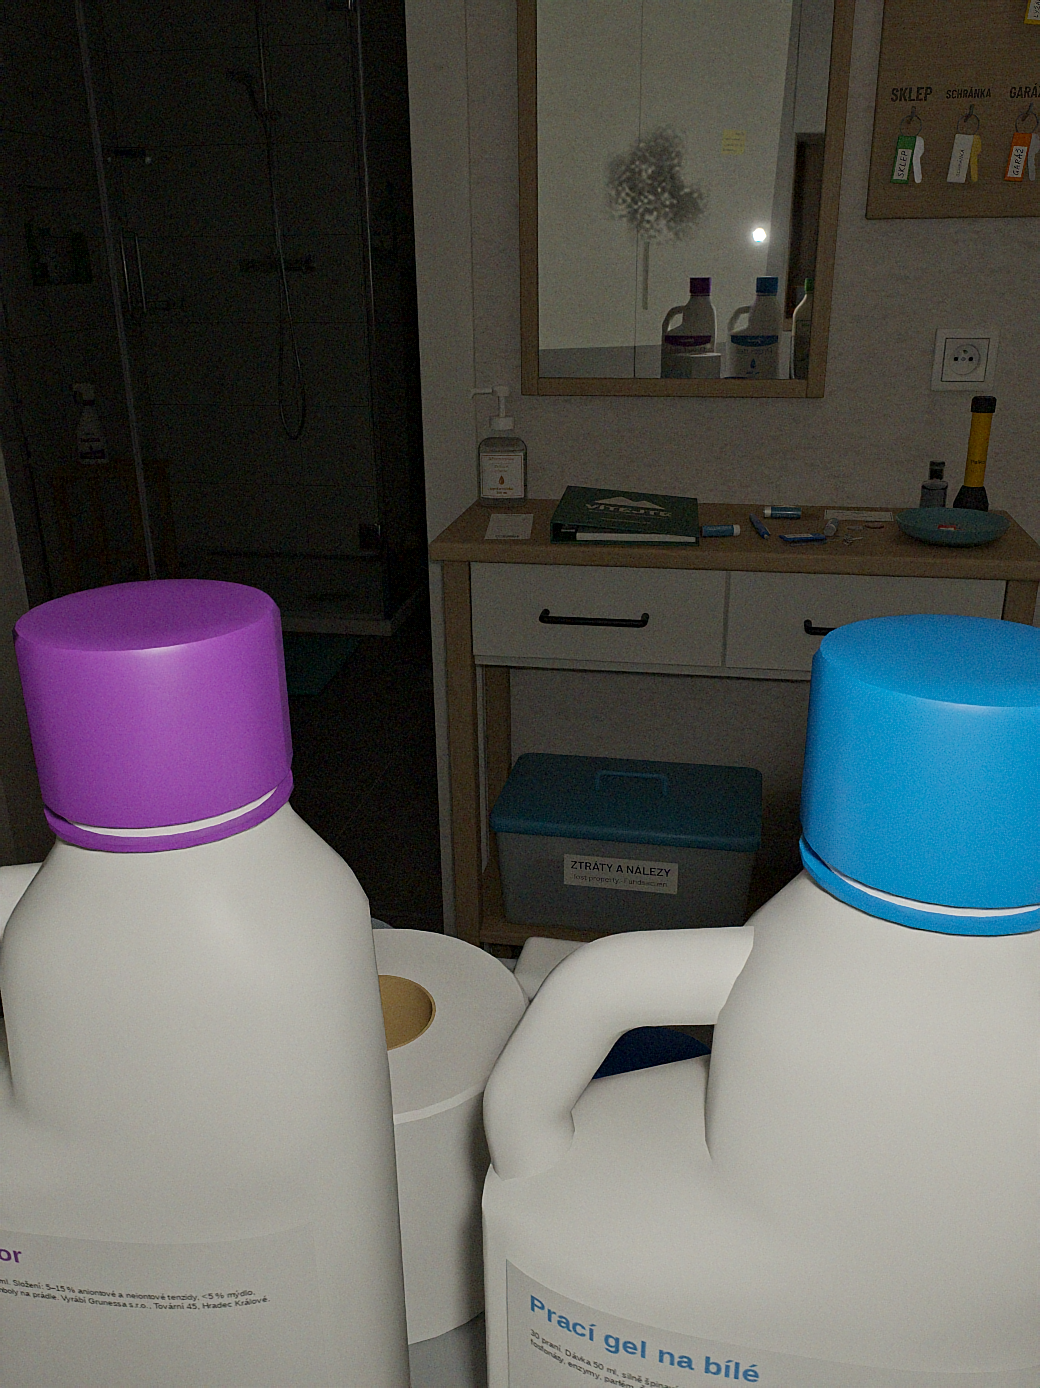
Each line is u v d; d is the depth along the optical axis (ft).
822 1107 0.722
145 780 0.767
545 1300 0.830
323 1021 0.842
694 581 4.781
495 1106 0.877
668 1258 0.789
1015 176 4.744
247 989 0.804
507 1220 0.865
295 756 9.336
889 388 5.234
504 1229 0.862
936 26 4.668
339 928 0.865
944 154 4.823
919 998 0.700
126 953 0.801
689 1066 0.947
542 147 5.088
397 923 7.002
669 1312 0.789
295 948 0.825
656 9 4.824
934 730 0.644
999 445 5.238
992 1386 0.764
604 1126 0.907
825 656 0.710
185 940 0.800
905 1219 0.725
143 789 0.769
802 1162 0.739
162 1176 0.842
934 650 0.714
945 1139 0.703
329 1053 0.852
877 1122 0.710
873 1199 0.726
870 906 0.700
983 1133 0.697
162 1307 0.888
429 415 5.608
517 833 5.385
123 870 0.798
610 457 5.564
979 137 4.730
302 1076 0.837
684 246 5.130
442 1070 1.243
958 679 0.666
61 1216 0.866
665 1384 0.809
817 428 5.350
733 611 4.797
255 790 0.811
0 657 6.750
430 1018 1.374
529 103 5.010
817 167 4.928
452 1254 1.267
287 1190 0.864
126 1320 0.896
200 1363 0.909
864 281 5.095
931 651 0.712
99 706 0.746
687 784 5.707
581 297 5.283
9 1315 0.912
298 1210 0.875
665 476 5.550
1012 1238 0.717
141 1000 0.801
